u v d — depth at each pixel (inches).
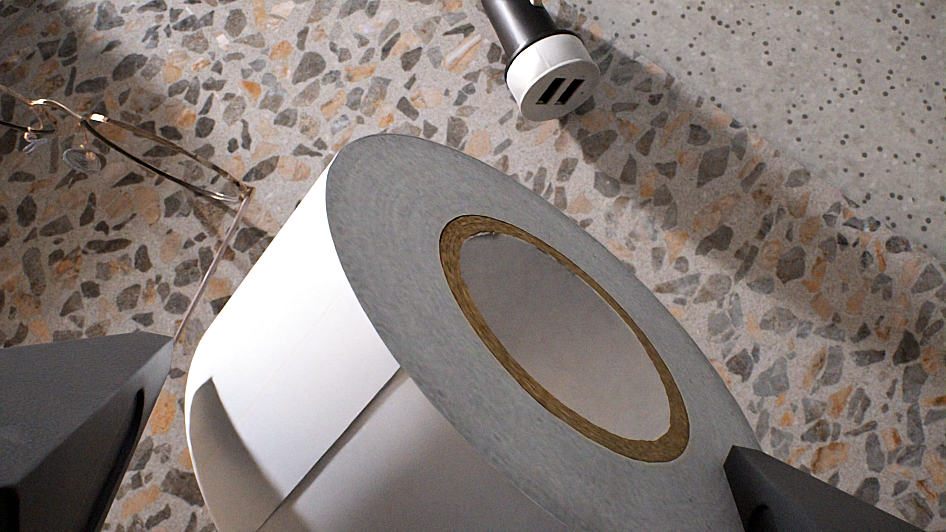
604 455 4.36
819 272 12.13
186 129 12.74
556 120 12.73
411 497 3.84
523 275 5.85
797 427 11.61
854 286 12.08
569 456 4.14
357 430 3.92
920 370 11.79
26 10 13.24
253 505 4.24
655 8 13.33
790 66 13.08
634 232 12.30
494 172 6.26
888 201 12.54
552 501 3.78
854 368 11.80
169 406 11.75
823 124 12.84
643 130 12.68
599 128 12.69
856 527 4.16
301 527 4.11
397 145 5.50
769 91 12.98
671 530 4.25
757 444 5.73
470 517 3.78
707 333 11.93
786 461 11.51
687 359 6.04
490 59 12.97
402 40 13.06
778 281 12.11
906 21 13.24
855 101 12.93
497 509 3.74
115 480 4.11
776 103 12.93
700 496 4.70
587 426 4.46
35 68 13.00
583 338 5.94
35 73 12.98
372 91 12.86
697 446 5.13
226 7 13.22
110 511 11.41
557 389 6.05
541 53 11.74
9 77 12.96
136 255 12.27
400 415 3.80
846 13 13.29
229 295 12.12
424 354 3.97
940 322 11.95
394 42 13.06
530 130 12.69
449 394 3.87
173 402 11.76
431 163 5.64
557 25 13.10
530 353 6.10
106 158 12.63
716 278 12.12
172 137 12.71
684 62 13.10
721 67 13.08
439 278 4.59
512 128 12.70
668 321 6.34
